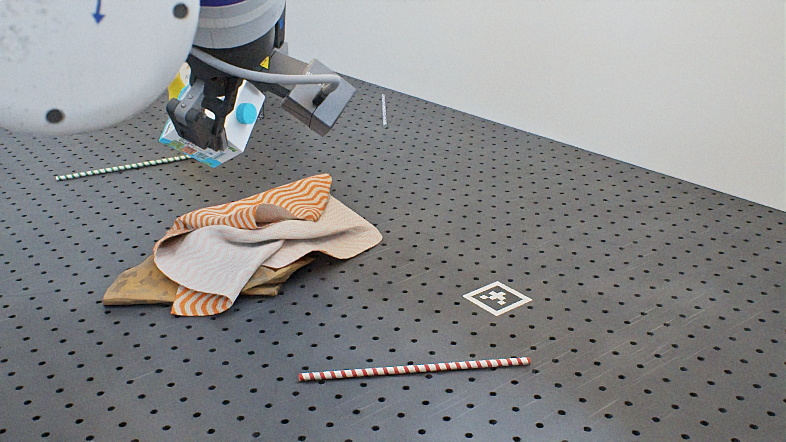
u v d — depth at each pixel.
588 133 1.168
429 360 0.675
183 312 0.750
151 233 0.925
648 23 1.039
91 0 0.258
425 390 0.636
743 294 0.773
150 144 1.236
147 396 0.634
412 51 1.450
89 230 0.936
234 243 0.868
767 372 0.653
